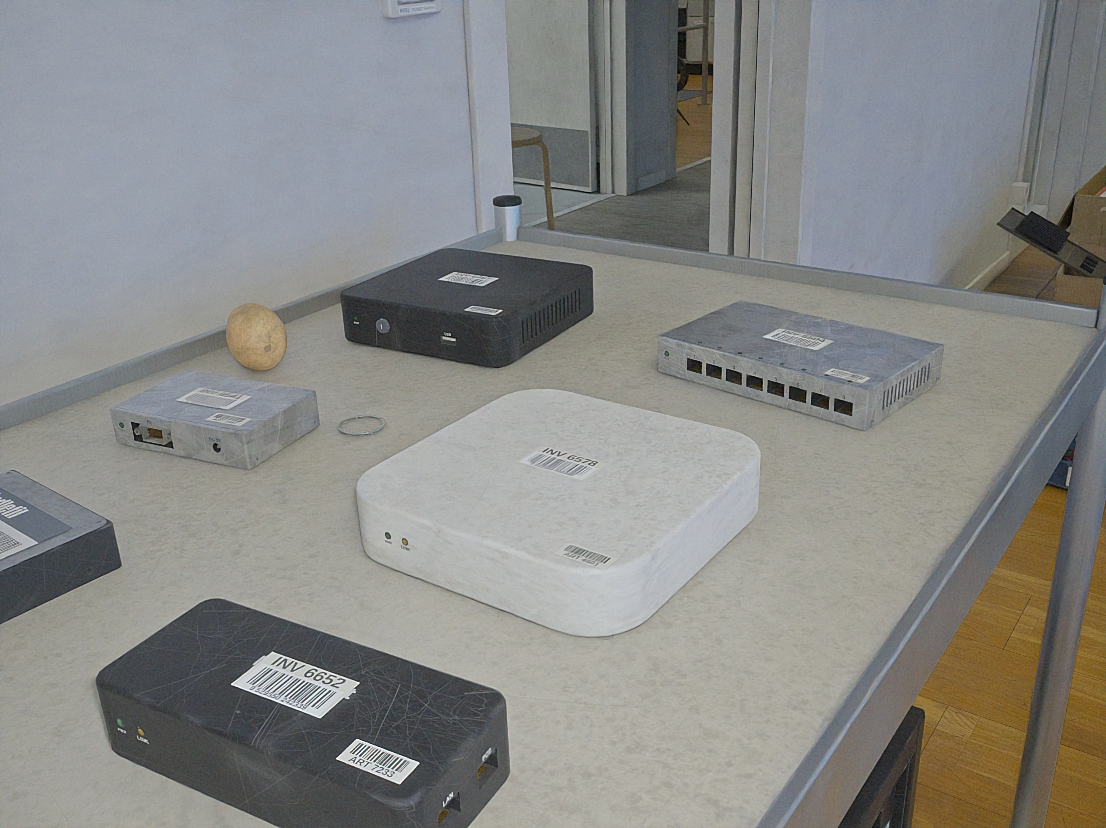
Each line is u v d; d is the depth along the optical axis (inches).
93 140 35.65
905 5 95.00
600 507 20.30
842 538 21.76
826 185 88.49
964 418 26.81
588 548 18.97
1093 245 118.23
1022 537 82.34
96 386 29.95
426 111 48.27
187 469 25.56
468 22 48.89
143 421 26.22
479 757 14.83
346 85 44.13
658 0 188.72
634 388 29.22
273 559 21.71
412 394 29.33
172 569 21.49
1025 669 67.89
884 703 17.33
